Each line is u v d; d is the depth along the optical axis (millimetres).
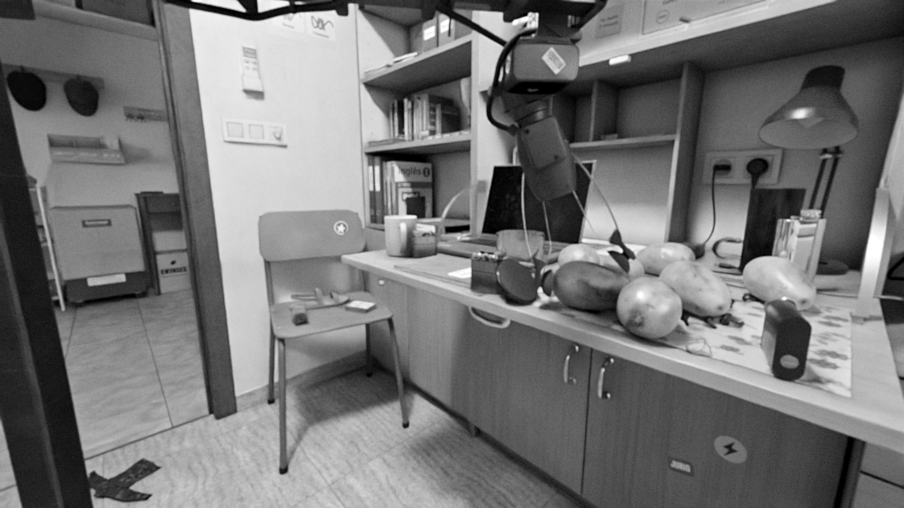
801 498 671
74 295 2674
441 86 1662
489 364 1214
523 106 440
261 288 1499
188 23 1226
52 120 2771
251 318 1489
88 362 1919
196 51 1256
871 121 759
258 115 1408
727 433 741
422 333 1490
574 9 366
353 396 1611
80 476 416
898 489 502
